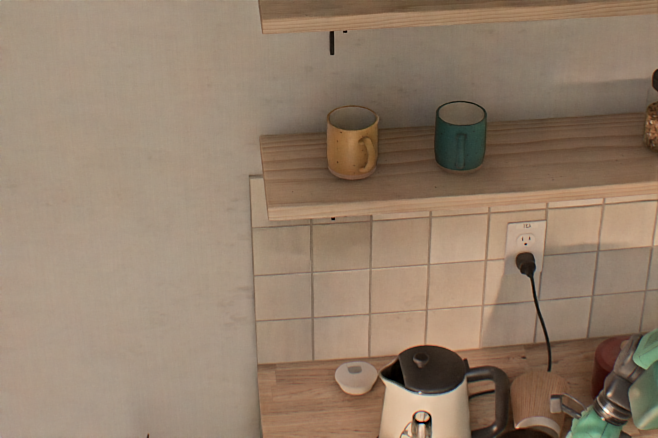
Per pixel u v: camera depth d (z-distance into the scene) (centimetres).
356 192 214.0
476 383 244.6
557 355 251.1
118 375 249.5
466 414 217.6
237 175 233.1
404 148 225.6
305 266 241.3
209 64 223.6
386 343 250.6
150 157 230.0
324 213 211.6
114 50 220.9
